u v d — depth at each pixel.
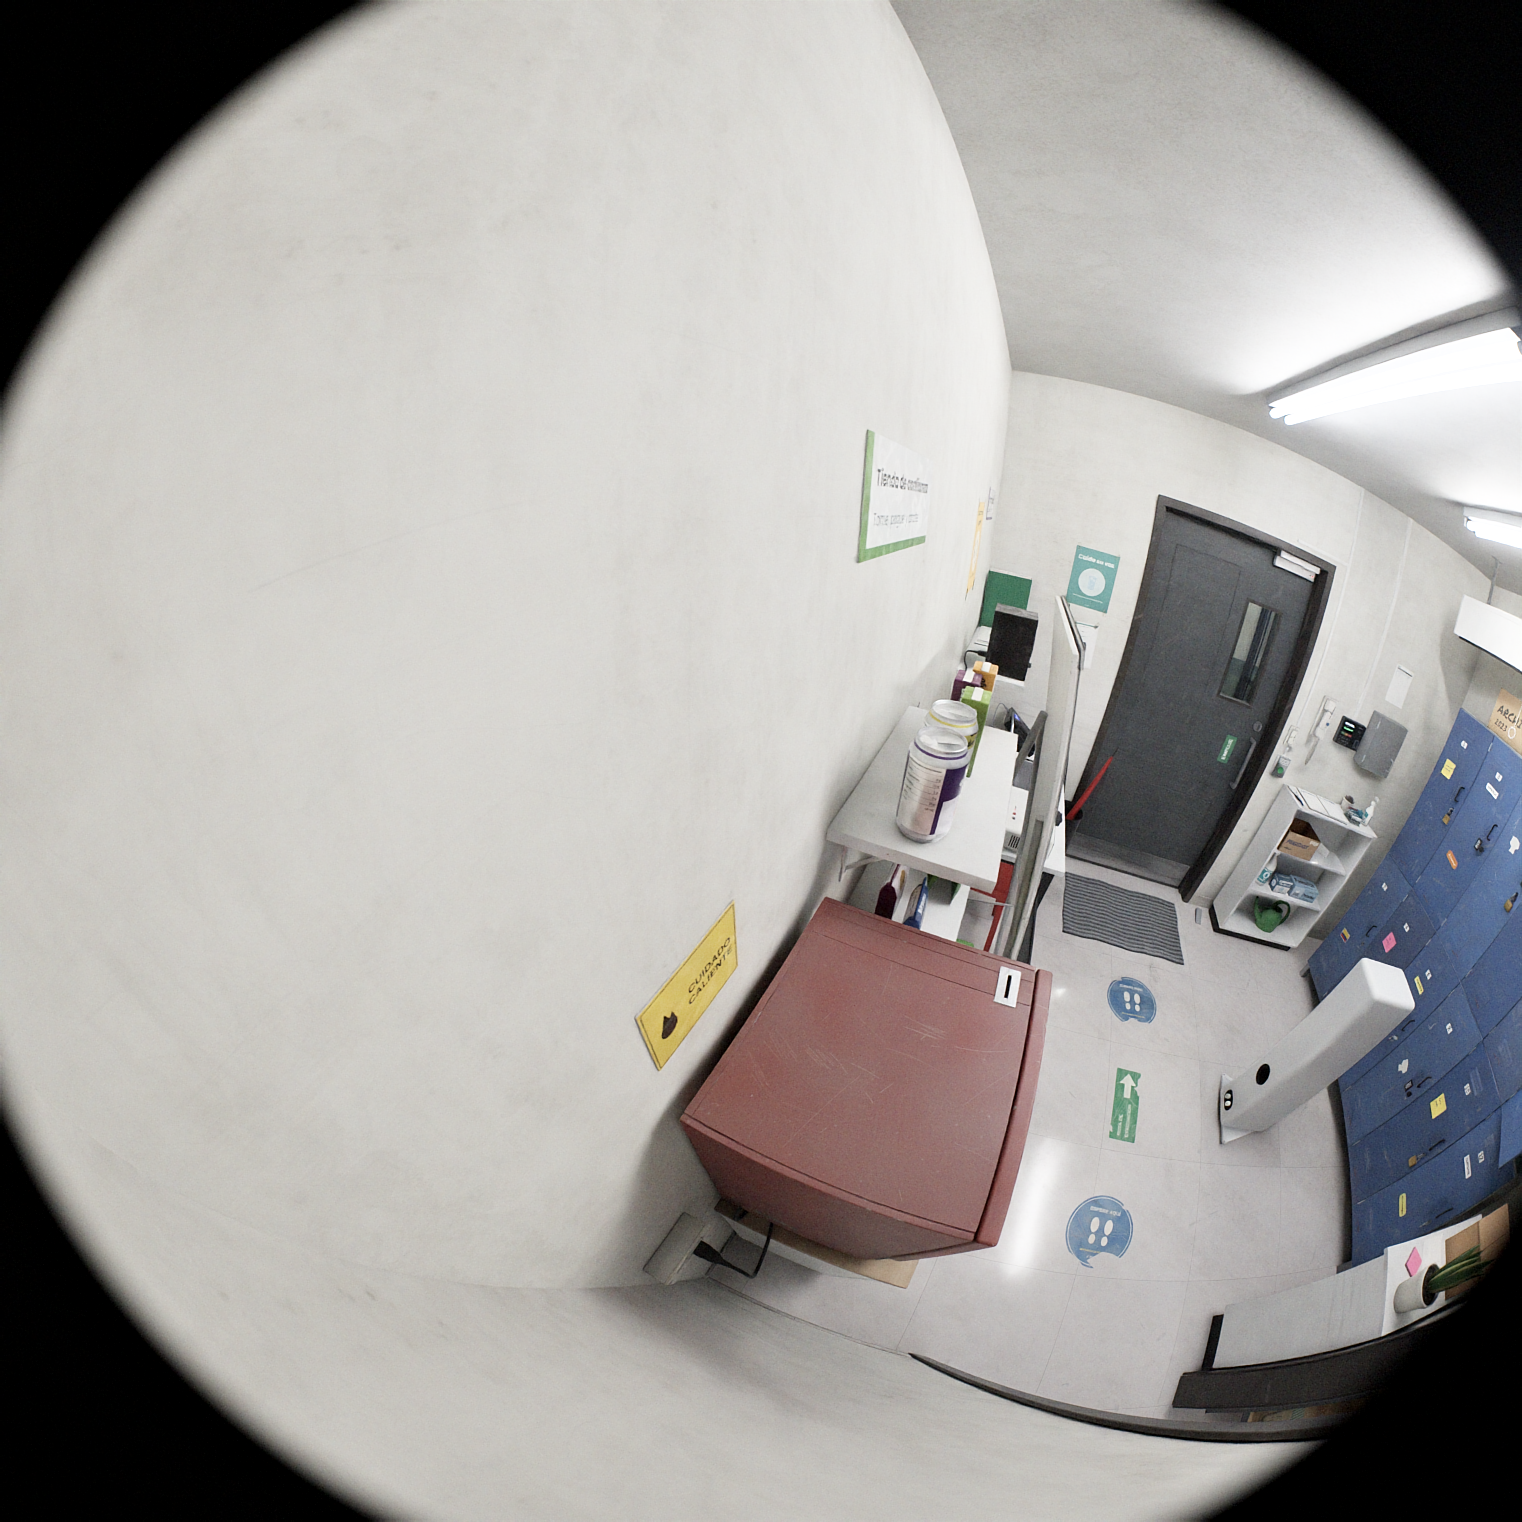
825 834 0.555
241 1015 0.063
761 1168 0.304
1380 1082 0.685
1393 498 0.770
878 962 0.473
